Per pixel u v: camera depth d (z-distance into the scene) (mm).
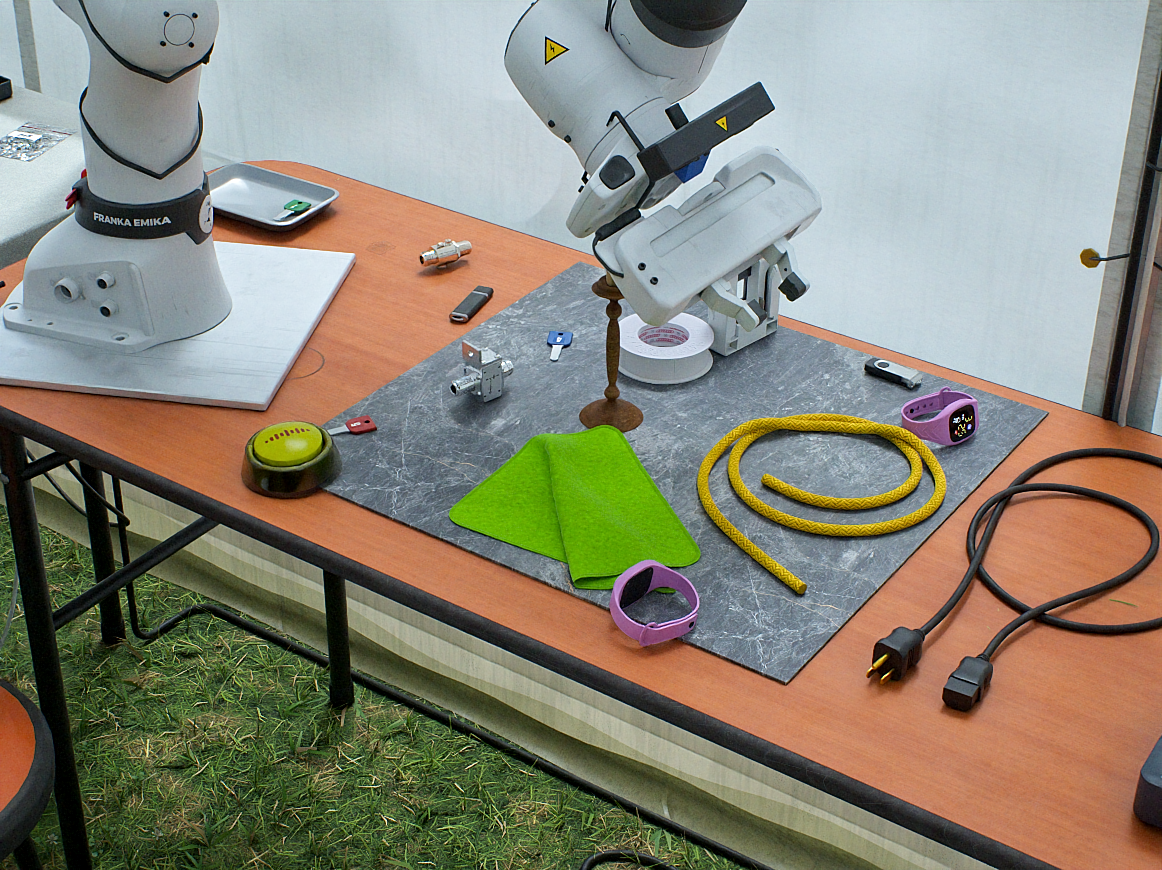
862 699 1509
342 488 1743
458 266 2119
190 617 2812
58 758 2201
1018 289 1901
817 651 1556
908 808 1410
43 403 1866
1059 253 1859
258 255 2112
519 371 1923
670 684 1522
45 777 1862
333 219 2214
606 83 1608
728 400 1882
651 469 1776
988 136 1849
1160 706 1507
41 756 1874
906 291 1975
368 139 2315
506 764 2555
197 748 2573
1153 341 1840
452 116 2222
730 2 1569
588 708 2517
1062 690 1522
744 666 1540
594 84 1605
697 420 1850
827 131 1947
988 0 1790
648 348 1907
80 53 2543
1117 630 1580
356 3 2235
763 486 1755
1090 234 1832
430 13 2176
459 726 2607
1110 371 1842
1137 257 1777
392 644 2691
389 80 2255
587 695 2507
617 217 1595
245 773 2534
